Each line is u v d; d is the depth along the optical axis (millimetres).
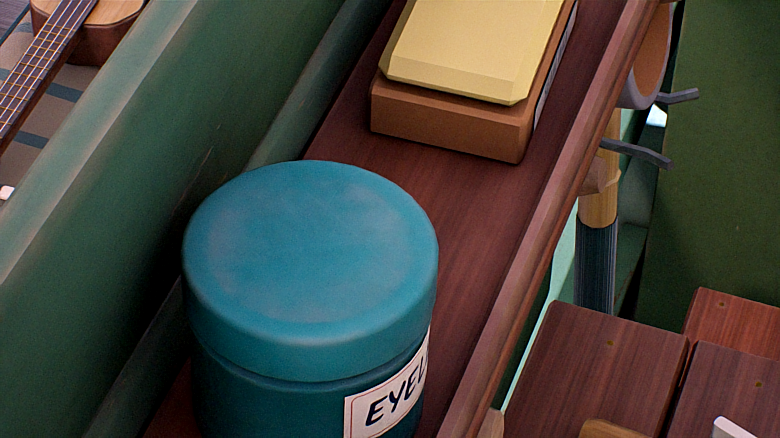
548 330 1469
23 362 557
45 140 2263
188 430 665
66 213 561
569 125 762
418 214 640
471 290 716
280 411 624
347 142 769
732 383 1440
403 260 627
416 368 640
